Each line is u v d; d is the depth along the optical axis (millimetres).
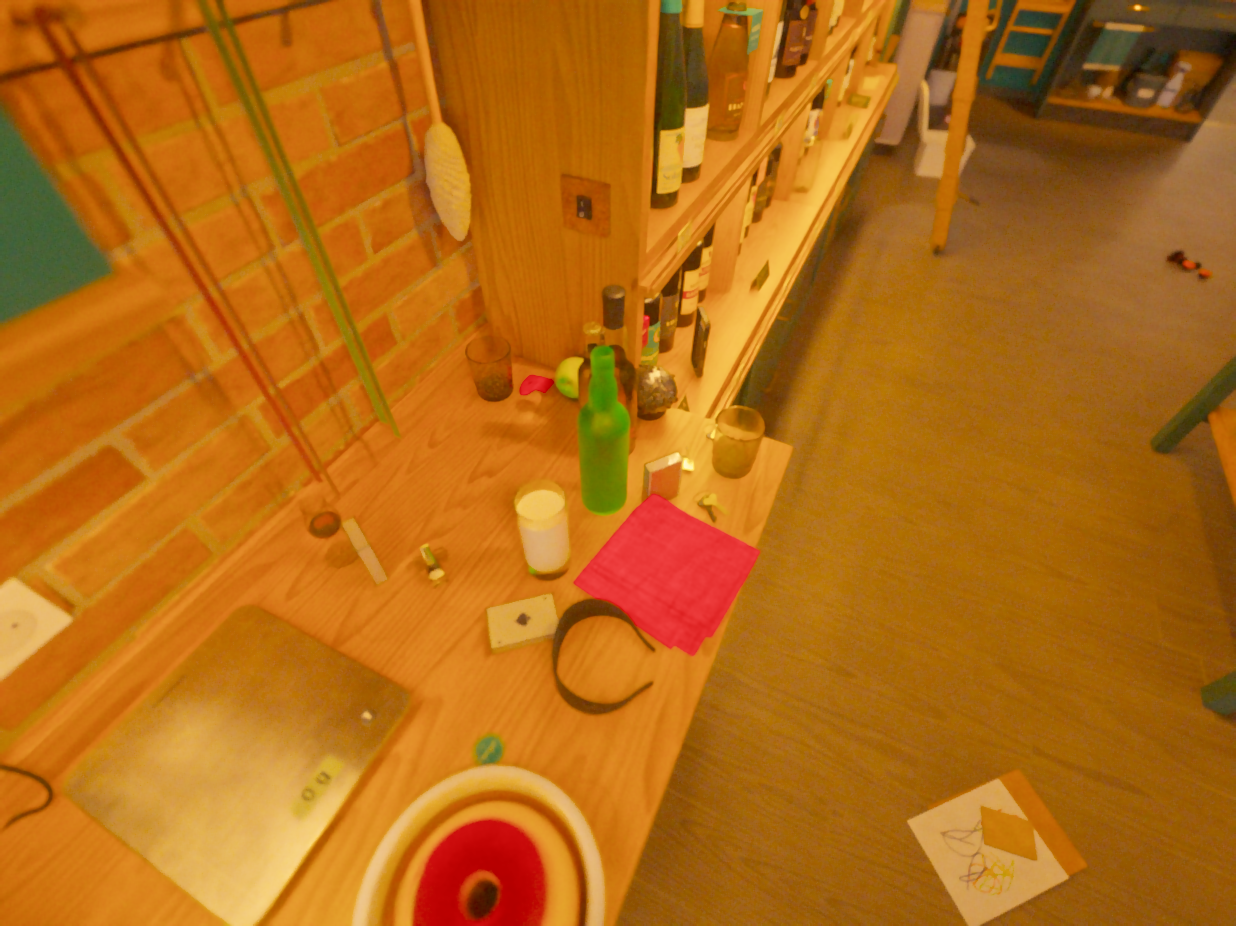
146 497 649
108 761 642
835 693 1610
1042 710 1586
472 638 766
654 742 682
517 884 538
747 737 1530
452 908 525
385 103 763
